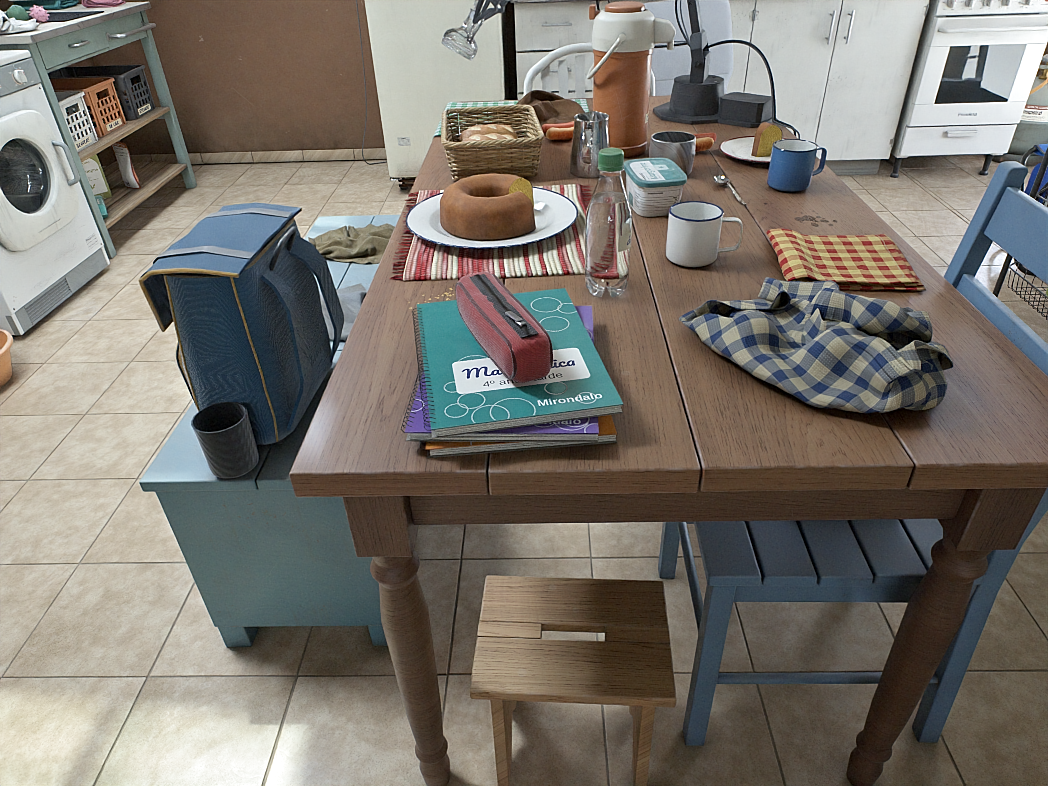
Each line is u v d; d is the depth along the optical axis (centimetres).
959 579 89.6
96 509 182.9
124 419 214.7
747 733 129.5
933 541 105.9
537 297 95.1
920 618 95.8
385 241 193.4
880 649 142.8
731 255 113.7
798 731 129.5
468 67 332.7
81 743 131.8
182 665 144.7
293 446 127.3
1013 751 125.4
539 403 75.4
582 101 199.2
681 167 142.4
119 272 301.4
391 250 119.4
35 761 129.2
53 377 235.2
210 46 386.4
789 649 143.4
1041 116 359.3
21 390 229.4
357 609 139.7
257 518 125.9
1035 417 77.5
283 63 390.7
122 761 128.8
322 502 123.5
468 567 163.4
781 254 108.6
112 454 201.2
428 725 110.5
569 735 130.2
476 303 83.1
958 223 317.0
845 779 122.3
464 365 81.9
